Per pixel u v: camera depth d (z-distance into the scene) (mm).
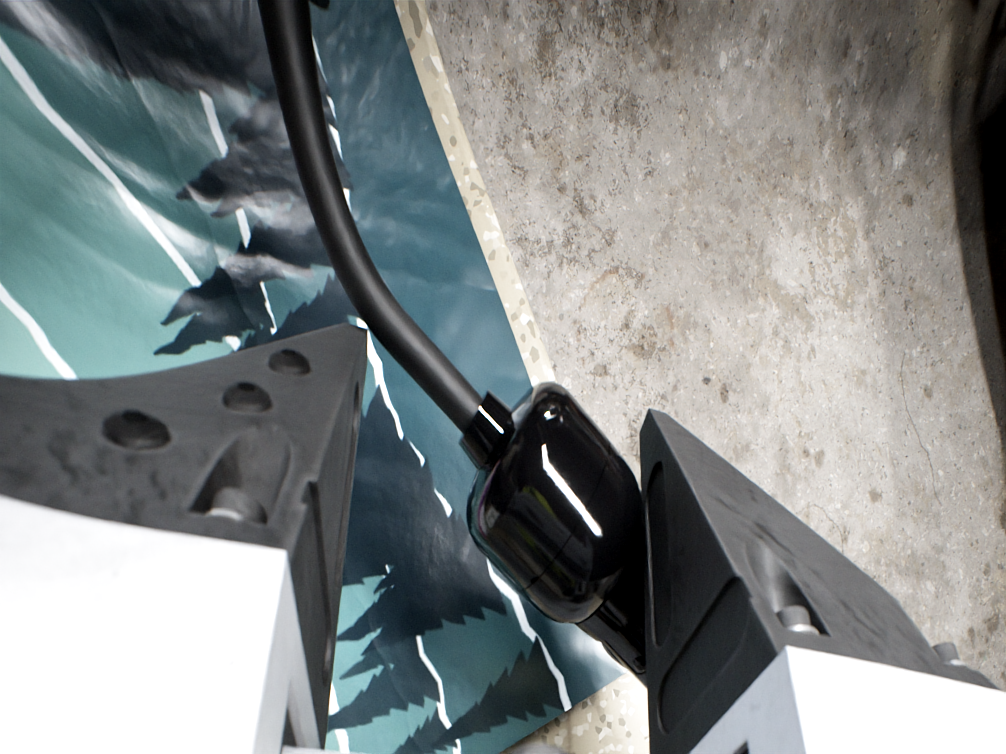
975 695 74
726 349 1058
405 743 175
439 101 161
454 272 164
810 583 83
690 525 93
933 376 1106
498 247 166
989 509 1143
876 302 1080
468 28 964
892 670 71
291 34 84
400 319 95
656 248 1028
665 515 104
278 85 85
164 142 154
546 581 106
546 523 100
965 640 1163
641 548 110
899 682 70
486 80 972
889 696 69
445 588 172
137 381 67
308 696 69
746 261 1047
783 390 1076
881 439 1105
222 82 154
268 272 158
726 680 79
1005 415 1129
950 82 1061
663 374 1050
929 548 1136
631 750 184
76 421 58
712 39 1008
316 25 156
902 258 1078
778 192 1042
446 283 164
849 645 75
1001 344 1115
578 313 1025
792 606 75
